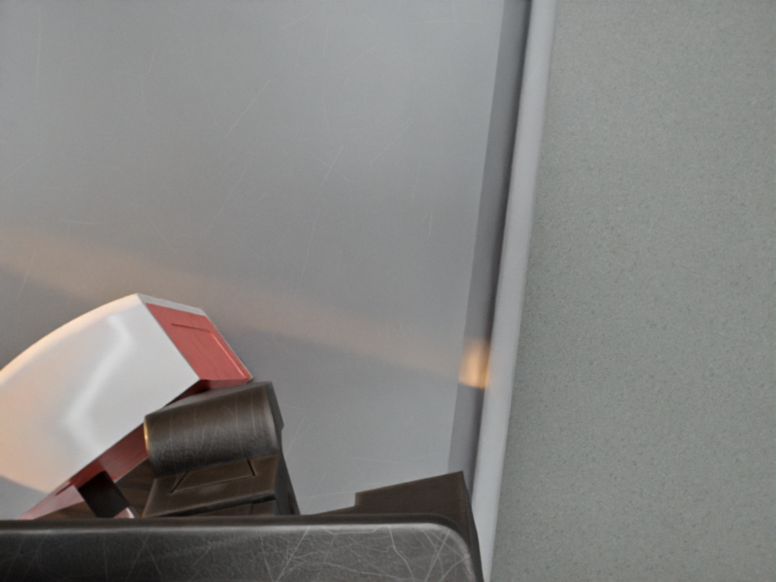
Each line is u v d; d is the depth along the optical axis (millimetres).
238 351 327
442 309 325
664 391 1127
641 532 1124
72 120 330
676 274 1129
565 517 1126
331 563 161
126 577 161
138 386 253
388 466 325
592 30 1137
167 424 201
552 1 304
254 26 329
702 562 1121
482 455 302
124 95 330
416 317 326
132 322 253
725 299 1127
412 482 184
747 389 1124
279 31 329
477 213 326
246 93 328
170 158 329
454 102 327
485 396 303
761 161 1129
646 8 1136
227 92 329
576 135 1135
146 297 263
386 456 325
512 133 321
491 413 302
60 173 330
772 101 1130
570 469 1127
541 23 304
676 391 1126
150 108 329
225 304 327
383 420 325
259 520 161
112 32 330
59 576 161
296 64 328
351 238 327
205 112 329
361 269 326
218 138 328
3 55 331
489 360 304
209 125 329
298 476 325
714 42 1133
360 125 327
